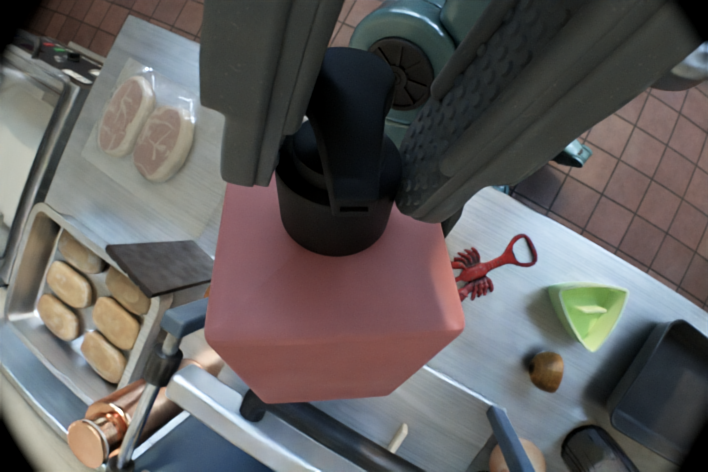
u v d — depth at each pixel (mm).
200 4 1537
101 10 1630
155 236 575
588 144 1296
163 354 291
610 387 470
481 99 65
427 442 485
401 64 175
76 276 580
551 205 1320
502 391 494
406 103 192
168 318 281
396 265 105
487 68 65
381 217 93
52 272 586
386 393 192
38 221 554
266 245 105
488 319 497
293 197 84
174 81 569
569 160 1115
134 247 429
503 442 385
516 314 491
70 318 583
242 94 51
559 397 482
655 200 1256
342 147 60
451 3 147
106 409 384
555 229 482
